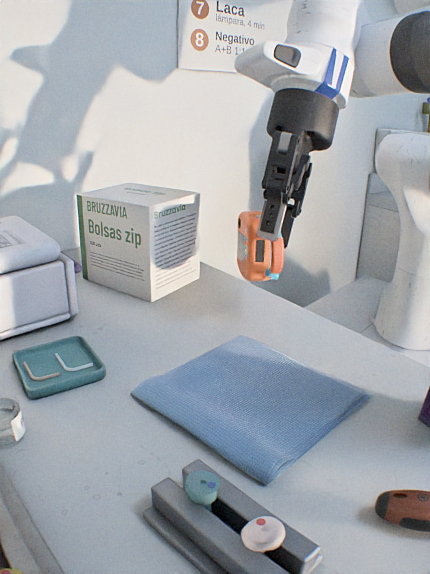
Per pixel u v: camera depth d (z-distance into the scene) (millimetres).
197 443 332
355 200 1235
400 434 336
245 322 512
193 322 510
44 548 230
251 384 394
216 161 878
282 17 837
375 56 452
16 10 540
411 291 776
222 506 252
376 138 1197
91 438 333
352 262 1334
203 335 484
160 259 548
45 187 680
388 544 241
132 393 381
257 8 791
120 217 538
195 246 602
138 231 528
